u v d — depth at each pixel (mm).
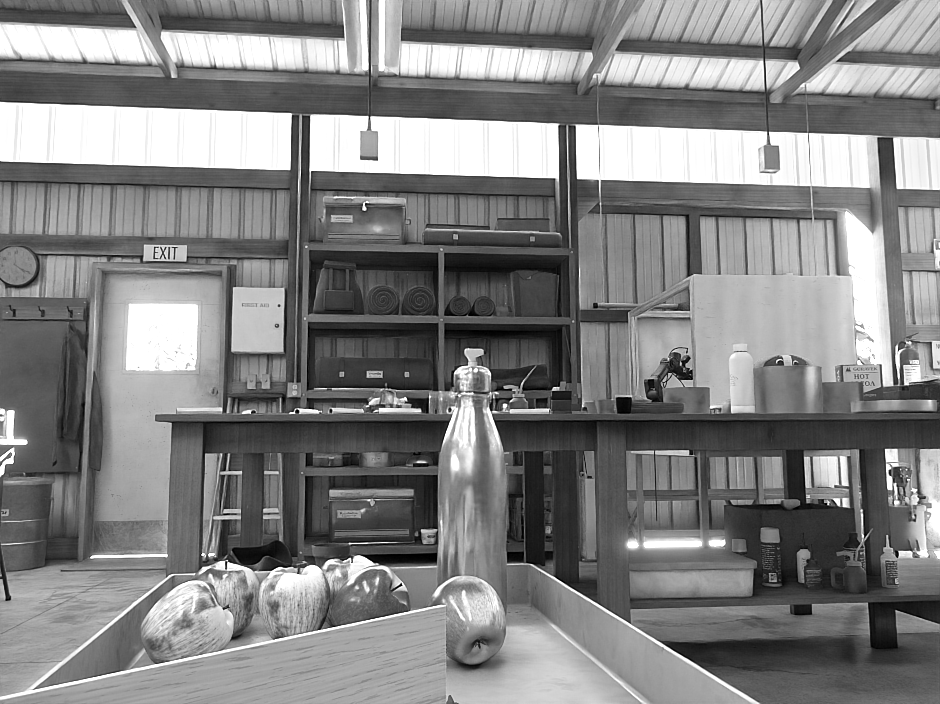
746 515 3184
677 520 6164
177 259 5865
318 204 6065
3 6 5486
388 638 449
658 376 4500
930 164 6659
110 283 5808
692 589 2652
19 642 3217
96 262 5803
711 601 2610
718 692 545
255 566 2729
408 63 6105
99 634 690
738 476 6256
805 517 3109
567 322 5502
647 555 2811
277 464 5778
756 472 5225
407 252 5616
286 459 5652
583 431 2435
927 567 3272
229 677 378
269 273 5973
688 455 4106
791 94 6179
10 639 3268
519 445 2409
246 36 5803
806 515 3111
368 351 5979
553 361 6080
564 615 909
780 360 3511
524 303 5587
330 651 420
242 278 5951
